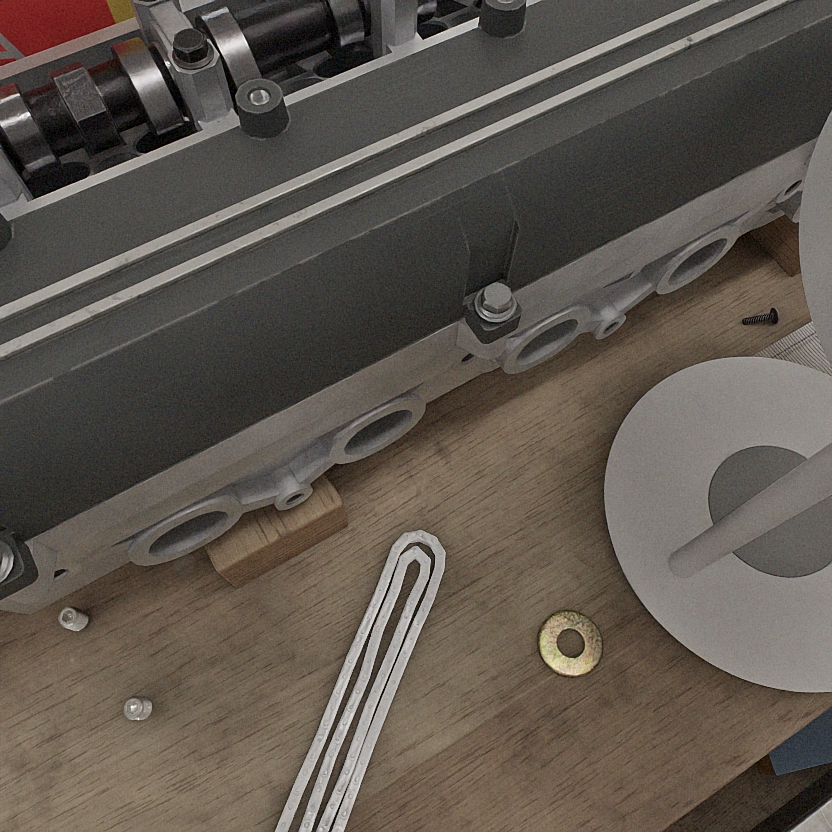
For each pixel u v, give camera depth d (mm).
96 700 376
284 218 223
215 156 235
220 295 215
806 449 418
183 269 216
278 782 363
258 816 357
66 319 208
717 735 374
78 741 369
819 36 266
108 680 380
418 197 230
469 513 419
